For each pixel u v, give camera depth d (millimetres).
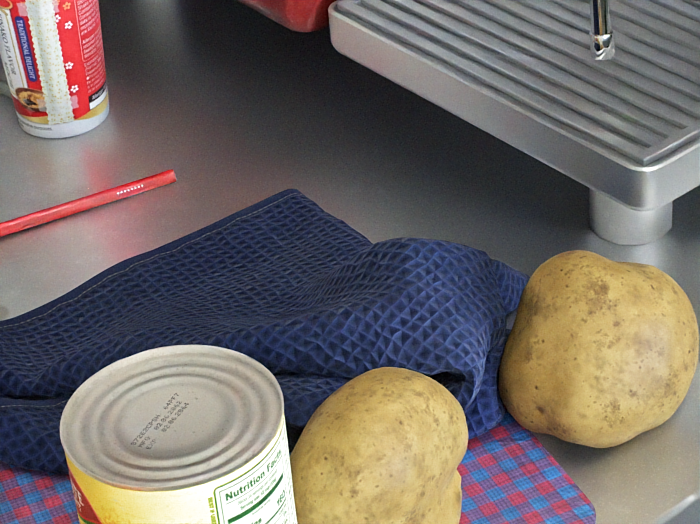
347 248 836
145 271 854
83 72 956
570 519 706
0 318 844
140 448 609
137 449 608
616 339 709
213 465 599
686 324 723
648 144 784
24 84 955
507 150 931
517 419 740
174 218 902
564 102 818
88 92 964
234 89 1002
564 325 715
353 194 908
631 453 737
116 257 878
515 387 729
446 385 730
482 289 750
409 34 879
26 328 830
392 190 908
